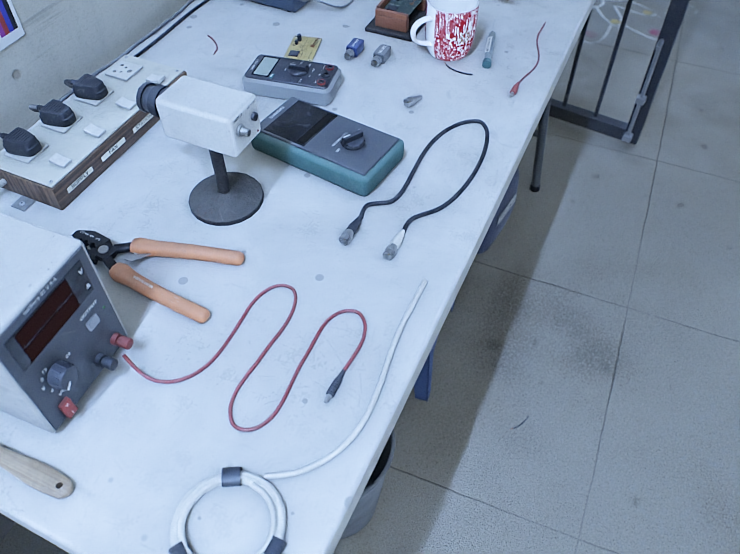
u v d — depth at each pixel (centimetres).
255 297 76.3
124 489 61.8
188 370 70.4
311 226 84.3
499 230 177.7
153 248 79.6
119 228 84.2
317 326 74.1
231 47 112.2
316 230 83.8
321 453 64.2
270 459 63.8
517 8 120.8
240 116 73.4
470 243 82.3
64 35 104.9
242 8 121.0
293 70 100.9
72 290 60.7
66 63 107.2
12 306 55.2
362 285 77.9
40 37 100.7
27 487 61.8
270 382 69.4
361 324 74.3
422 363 73.8
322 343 72.6
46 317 58.2
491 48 109.6
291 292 77.3
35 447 64.5
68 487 60.9
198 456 64.0
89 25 109.0
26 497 61.2
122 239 82.9
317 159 87.6
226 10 120.5
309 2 122.3
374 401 67.3
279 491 61.7
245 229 84.0
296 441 65.0
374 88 104.0
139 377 69.8
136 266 80.0
